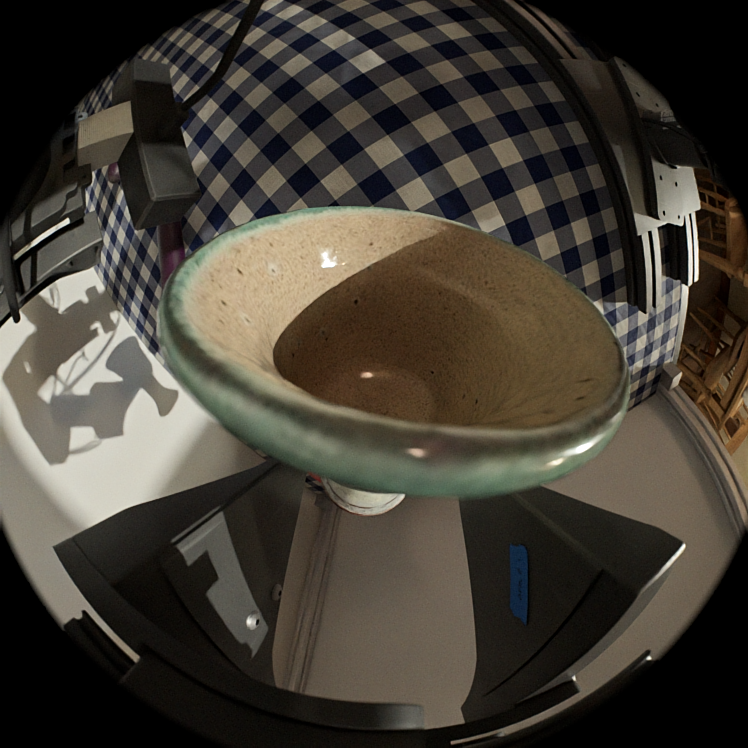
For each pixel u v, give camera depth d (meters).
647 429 0.229
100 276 0.226
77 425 0.158
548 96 0.063
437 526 0.410
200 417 0.403
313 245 0.069
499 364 0.065
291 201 0.181
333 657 0.237
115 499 0.180
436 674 0.151
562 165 0.114
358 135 0.136
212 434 0.414
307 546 0.475
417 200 0.173
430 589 0.306
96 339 0.223
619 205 0.105
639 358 0.216
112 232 0.175
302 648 0.249
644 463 0.202
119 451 0.222
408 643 0.226
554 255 0.177
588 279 0.180
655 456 0.189
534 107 0.080
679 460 0.140
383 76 0.089
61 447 0.117
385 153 0.147
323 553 0.462
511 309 0.062
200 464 0.361
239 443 0.464
